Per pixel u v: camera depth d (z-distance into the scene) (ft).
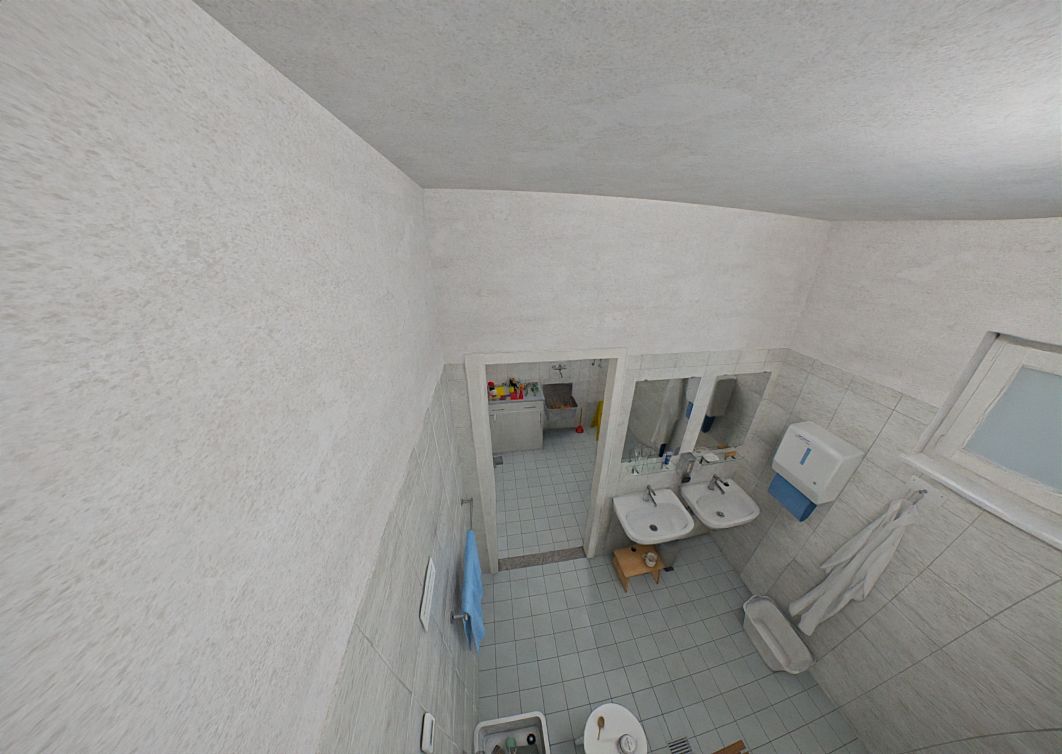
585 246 4.619
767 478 6.996
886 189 2.545
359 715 1.325
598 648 6.371
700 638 6.494
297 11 0.770
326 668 1.179
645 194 4.060
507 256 4.477
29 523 0.398
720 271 5.228
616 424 6.305
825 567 5.192
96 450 0.500
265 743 0.774
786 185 2.919
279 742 0.827
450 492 4.706
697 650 6.261
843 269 5.072
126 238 0.572
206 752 0.604
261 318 1.044
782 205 4.094
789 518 6.383
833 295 5.299
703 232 4.850
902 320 4.224
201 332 0.788
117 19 0.528
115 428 0.542
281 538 1.053
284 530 1.076
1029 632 2.836
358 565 1.629
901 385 4.285
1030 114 1.055
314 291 1.405
